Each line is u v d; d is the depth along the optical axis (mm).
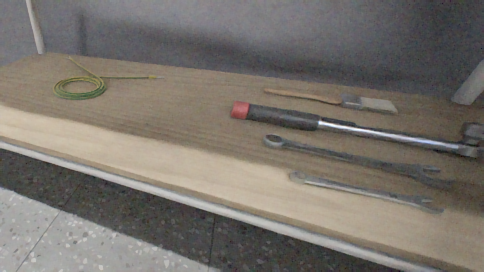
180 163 329
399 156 327
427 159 321
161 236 461
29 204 532
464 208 258
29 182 586
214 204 294
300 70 641
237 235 457
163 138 377
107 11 735
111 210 513
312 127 369
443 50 525
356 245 247
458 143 319
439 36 516
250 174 308
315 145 351
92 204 527
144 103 471
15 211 518
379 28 542
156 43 735
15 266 424
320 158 329
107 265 420
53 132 400
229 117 420
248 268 408
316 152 330
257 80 543
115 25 750
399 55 555
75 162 363
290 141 350
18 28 881
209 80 551
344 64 600
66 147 366
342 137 365
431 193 276
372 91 483
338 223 249
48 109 464
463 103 432
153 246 445
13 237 469
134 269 413
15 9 843
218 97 482
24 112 457
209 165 324
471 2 475
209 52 696
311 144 353
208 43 684
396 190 281
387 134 342
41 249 447
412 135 334
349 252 251
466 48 512
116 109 455
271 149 347
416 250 224
